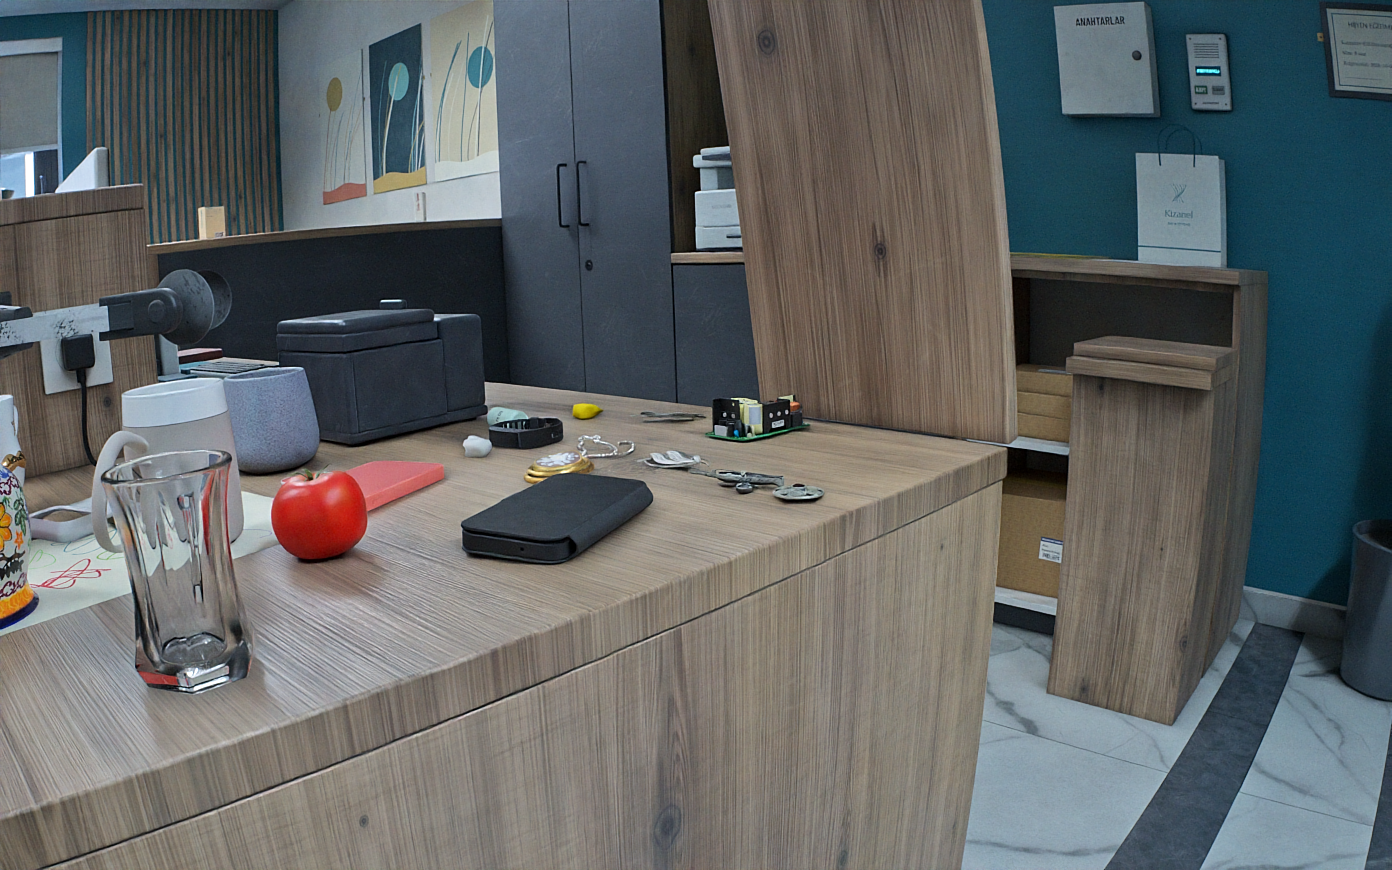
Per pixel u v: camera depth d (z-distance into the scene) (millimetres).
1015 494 2246
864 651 728
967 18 737
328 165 5018
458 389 1076
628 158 2820
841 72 849
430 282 3157
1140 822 1422
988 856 1403
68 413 961
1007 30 2312
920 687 809
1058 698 1898
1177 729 1701
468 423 1090
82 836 335
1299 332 1936
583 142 2941
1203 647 1828
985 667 907
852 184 889
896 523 731
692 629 579
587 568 586
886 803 805
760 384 1063
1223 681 1870
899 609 757
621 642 538
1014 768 1652
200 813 375
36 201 889
